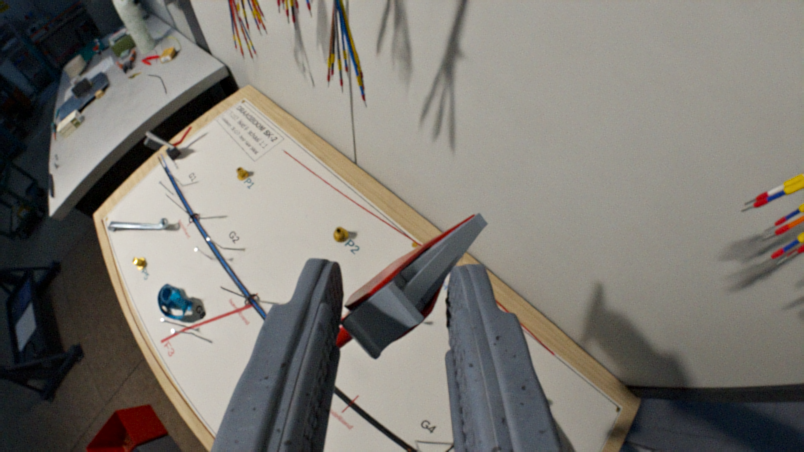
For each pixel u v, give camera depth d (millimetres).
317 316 66
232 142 490
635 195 168
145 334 307
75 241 1077
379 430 299
